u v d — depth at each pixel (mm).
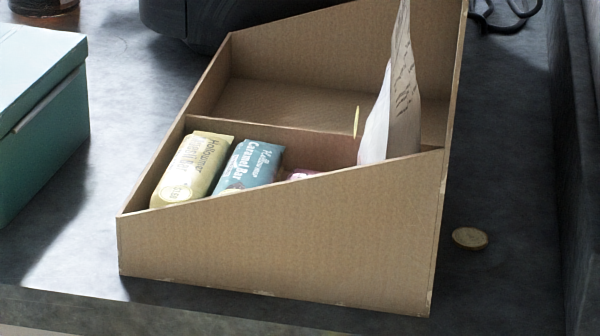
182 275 656
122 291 650
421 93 894
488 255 701
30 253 681
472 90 921
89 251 686
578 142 682
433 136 838
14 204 709
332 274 636
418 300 635
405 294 634
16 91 696
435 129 848
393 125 606
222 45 873
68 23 1012
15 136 695
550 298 663
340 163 770
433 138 835
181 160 707
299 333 631
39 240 694
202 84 814
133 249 653
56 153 762
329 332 626
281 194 613
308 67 900
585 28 856
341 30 878
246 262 643
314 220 619
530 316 646
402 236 613
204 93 825
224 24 919
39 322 663
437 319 640
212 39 928
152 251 651
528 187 781
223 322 637
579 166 662
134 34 996
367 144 641
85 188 753
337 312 641
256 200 618
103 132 826
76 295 646
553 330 635
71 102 774
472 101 902
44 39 771
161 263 654
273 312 639
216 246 640
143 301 643
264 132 768
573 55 800
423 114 871
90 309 650
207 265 649
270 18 909
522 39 1026
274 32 889
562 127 787
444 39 866
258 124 765
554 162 816
